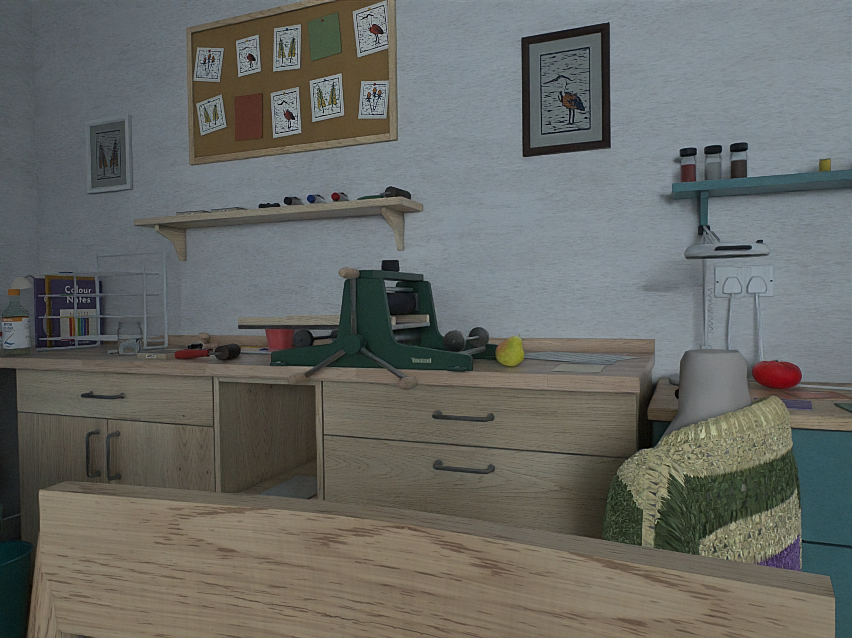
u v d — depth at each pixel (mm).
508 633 259
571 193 1904
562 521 1377
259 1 2313
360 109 2153
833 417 1188
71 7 2677
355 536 290
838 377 1655
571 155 1901
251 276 2361
